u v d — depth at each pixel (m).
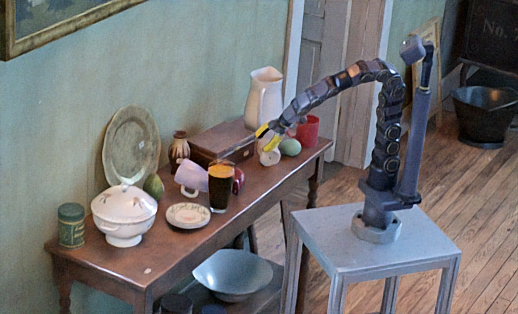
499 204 5.516
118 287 3.411
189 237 3.550
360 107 5.602
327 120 5.667
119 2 3.436
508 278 4.927
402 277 4.876
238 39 4.206
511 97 6.079
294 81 4.695
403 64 5.848
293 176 4.078
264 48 4.413
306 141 4.143
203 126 4.169
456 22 6.408
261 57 4.414
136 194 3.444
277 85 4.080
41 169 3.365
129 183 3.720
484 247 5.146
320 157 4.214
